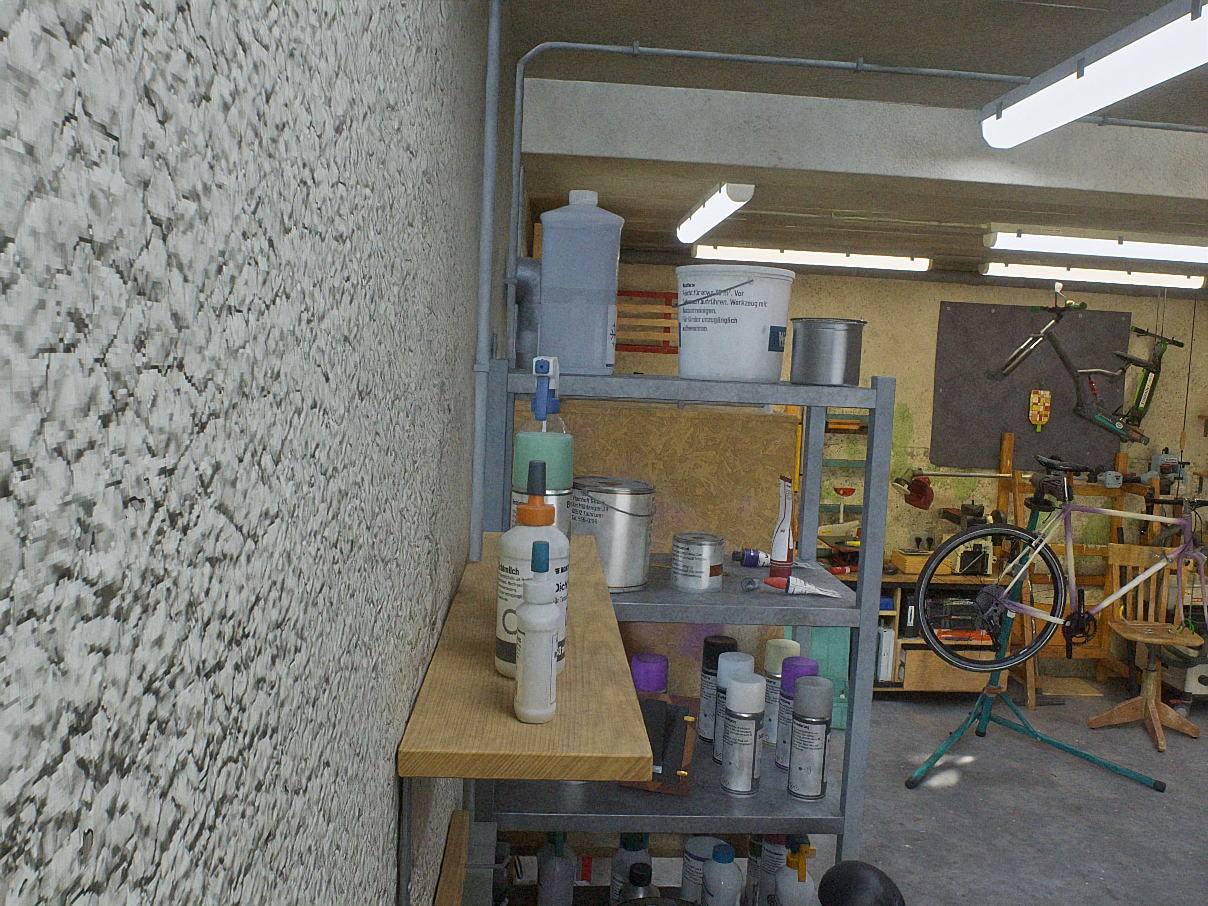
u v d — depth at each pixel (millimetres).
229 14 271
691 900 1767
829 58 1986
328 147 393
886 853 3743
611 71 2154
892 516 5893
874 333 5783
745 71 2107
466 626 947
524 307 2059
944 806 4170
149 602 232
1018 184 2326
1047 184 2329
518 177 1955
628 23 1834
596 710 739
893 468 5863
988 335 5813
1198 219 3648
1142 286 5730
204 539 269
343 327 443
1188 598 5529
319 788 428
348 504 474
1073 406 5882
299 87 349
